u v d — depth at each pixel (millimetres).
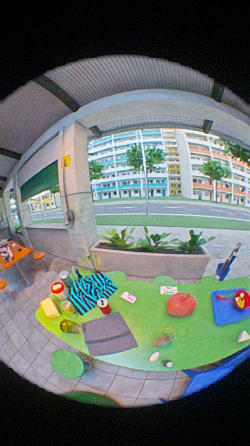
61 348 476
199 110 454
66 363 200
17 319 575
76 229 1697
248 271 961
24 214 2522
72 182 1385
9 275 1440
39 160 1493
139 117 1198
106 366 363
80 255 1932
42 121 793
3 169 1579
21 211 2386
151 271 1599
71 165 1276
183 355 169
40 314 406
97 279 800
